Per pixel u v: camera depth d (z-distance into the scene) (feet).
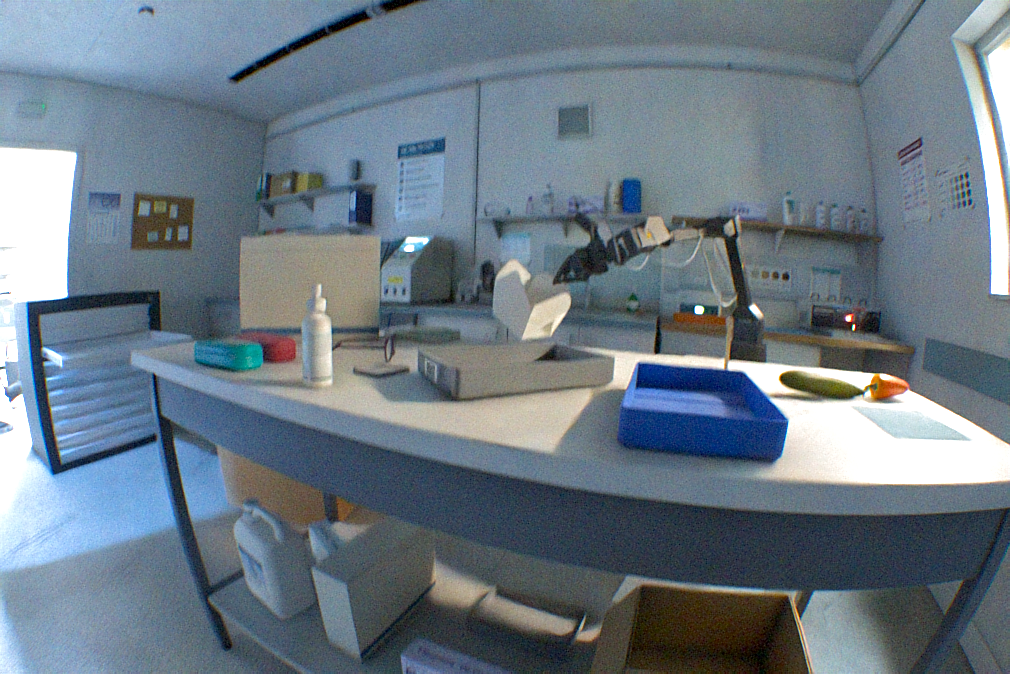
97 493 4.978
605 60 7.706
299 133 11.452
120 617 2.771
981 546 0.640
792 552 1.032
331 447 1.761
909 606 2.599
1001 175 2.050
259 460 2.023
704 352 5.940
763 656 2.173
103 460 6.150
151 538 4.345
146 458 6.695
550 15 6.719
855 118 5.597
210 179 10.541
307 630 2.737
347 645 2.512
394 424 1.446
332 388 1.858
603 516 1.297
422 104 9.622
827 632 2.849
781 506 0.947
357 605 2.468
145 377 7.402
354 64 8.775
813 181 6.318
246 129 11.343
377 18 6.534
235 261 11.915
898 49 3.427
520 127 8.712
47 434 4.964
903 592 2.877
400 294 8.192
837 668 2.305
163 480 6.014
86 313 5.910
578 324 6.619
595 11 6.386
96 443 6.045
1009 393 1.991
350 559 2.652
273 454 1.957
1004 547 0.554
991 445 0.799
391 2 6.067
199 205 10.365
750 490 0.985
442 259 9.079
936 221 3.634
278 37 6.963
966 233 2.884
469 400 1.760
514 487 1.418
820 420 1.401
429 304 8.761
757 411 1.420
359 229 10.681
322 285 3.129
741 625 2.325
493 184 9.141
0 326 10.811
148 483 5.782
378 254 3.214
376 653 2.611
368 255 3.194
